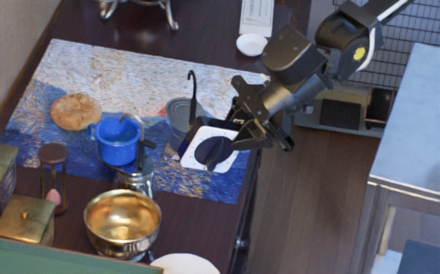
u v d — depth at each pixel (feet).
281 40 5.431
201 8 7.667
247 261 9.000
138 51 7.200
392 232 9.805
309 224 9.796
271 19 7.496
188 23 7.507
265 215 9.839
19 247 5.010
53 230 5.728
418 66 7.615
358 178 10.342
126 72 7.004
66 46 7.171
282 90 5.538
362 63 5.626
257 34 7.387
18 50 6.872
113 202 5.819
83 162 6.294
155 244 5.834
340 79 5.592
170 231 5.920
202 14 7.609
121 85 6.892
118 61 7.089
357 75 10.389
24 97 6.715
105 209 5.820
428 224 9.927
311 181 10.252
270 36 7.456
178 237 5.889
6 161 5.863
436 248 8.473
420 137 6.997
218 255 5.810
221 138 5.578
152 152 6.412
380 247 8.808
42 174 5.806
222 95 6.899
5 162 5.856
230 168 6.360
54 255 5.002
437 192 6.595
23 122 6.528
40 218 5.549
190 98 6.497
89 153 6.359
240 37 7.344
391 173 6.697
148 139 6.503
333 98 11.138
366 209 6.817
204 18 7.571
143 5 7.635
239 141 5.565
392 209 8.563
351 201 10.081
